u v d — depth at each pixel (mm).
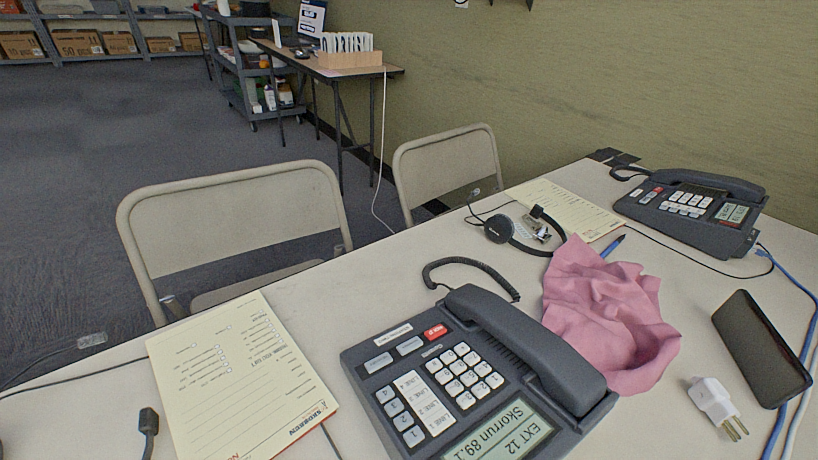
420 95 1779
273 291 496
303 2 2195
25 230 1650
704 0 831
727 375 436
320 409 359
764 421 390
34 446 320
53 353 362
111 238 1648
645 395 406
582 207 737
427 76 1692
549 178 858
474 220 681
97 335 380
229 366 390
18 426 332
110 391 366
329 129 2806
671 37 904
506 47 1298
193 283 1456
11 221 1697
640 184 800
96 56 4131
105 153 2342
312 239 1751
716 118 885
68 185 1992
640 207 699
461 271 558
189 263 730
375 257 571
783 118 790
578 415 304
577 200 760
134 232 668
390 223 1913
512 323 368
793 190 815
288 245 1700
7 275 1418
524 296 523
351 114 2434
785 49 754
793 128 783
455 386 339
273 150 2565
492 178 1570
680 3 868
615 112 1071
